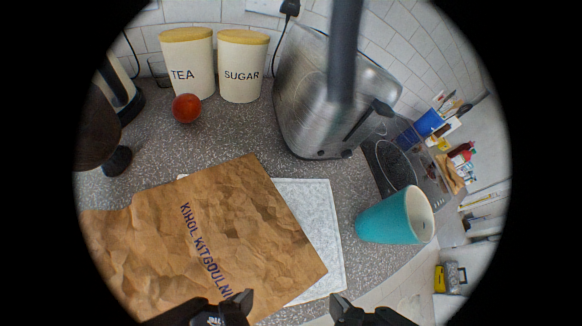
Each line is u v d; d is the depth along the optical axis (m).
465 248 1.024
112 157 0.124
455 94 0.495
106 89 0.116
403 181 0.332
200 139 0.223
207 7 0.177
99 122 0.079
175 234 0.139
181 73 0.192
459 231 1.837
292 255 0.171
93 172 0.120
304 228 0.199
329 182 0.254
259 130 0.272
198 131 0.229
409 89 0.487
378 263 0.203
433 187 0.390
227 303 0.063
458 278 0.847
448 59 0.315
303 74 0.162
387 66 0.387
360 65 0.113
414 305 0.873
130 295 0.070
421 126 0.596
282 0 0.197
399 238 0.137
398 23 0.240
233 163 0.219
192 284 0.109
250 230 0.175
